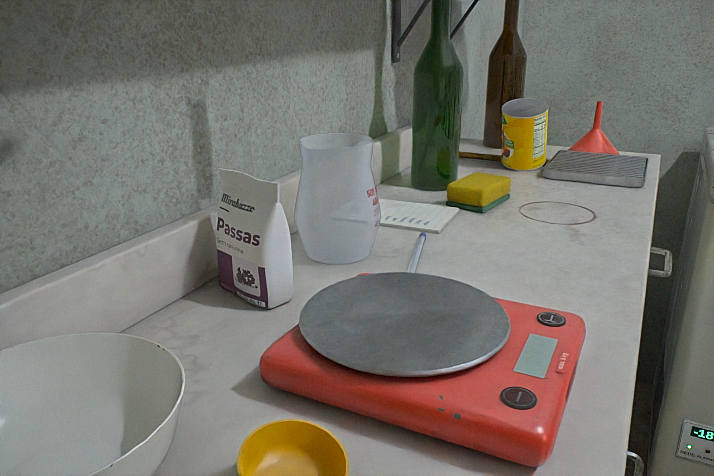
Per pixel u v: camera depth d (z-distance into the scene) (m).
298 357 0.411
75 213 0.479
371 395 0.381
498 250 0.685
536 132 0.988
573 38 1.727
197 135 0.593
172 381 0.364
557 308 0.549
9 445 0.359
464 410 0.357
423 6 0.930
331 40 0.796
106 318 0.494
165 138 0.555
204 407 0.414
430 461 0.362
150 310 0.538
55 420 0.379
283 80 0.711
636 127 1.727
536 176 0.995
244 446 0.331
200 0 0.567
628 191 0.907
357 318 0.444
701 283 1.213
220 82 0.611
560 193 0.900
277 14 0.680
